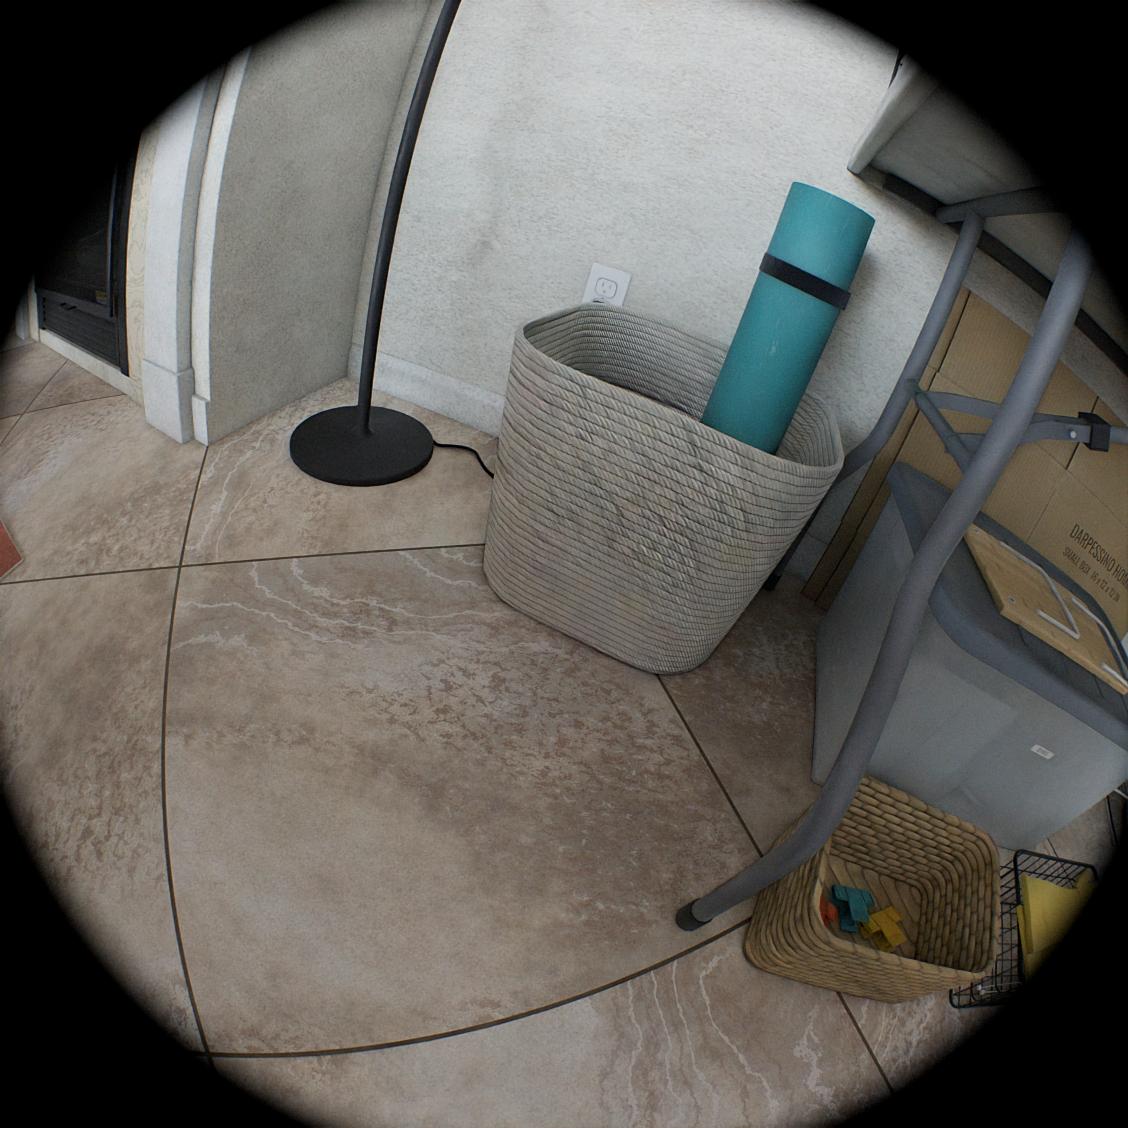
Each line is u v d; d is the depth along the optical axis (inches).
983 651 16.17
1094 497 24.63
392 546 30.20
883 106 10.87
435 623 26.96
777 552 23.01
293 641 23.57
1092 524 25.42
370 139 29.66
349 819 18.32
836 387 31.30
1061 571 26.28
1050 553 27.86
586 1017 14.65
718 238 29.01
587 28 22.37
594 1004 15.11
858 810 19.77
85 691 17.13
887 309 27.13
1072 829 25.01
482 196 32.29
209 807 16.40
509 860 18.99
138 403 34.08
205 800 16.53
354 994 13.22
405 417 40.08
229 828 16.15
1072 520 26.15
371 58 23.43
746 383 24.18
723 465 19.82
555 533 24.89
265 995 11.91
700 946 17.62
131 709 17.74
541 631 28.49
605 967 16.37
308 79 20.71
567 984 15.57
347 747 20.61
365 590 27.24
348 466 33.56
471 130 29.38
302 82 20.52
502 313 37.04
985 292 23.32
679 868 20.26
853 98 19.88
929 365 27.07
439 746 21.98
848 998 15.96
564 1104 11.67
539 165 29.80
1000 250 19.68
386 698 22.96
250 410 35.10
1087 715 15.26
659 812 22.18
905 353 28.09
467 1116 10.61
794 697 29.48
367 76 24.56
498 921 16.96
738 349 24.09
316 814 17.99
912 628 13.56
